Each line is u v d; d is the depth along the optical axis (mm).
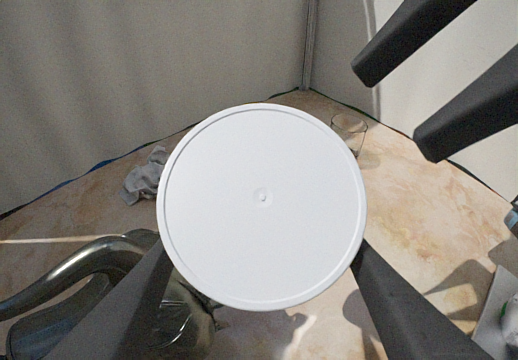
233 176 85
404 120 683
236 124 90
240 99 781
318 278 76
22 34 305
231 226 80
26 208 463
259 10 620
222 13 563
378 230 443
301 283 75
